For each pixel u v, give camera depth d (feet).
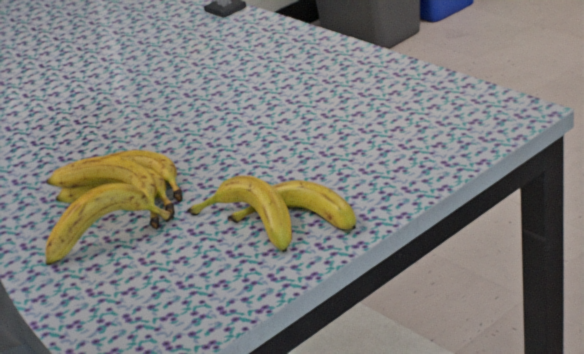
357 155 5.217
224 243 4.732
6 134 5.842
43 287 4.621
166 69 6.281
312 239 4.677
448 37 12.617
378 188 4.951
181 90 6.031
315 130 5.471
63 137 5.735
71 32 6.911
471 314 8.438
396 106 5.578
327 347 7.115
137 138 5.627
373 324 7.253
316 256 4.570
